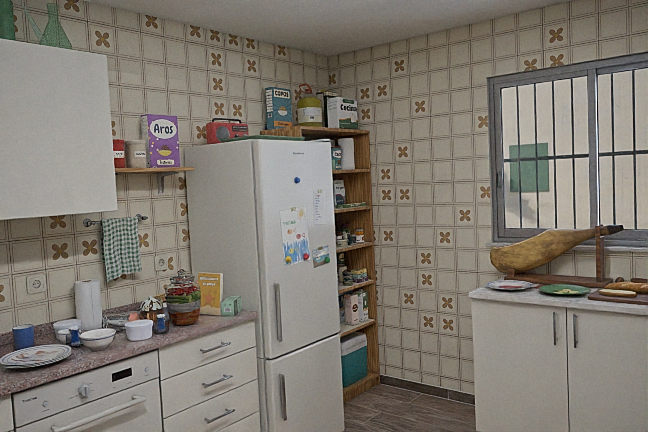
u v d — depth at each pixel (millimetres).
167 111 3124
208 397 2613
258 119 3680
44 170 2259
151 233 3043
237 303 2821
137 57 2976
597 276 3009
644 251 2990
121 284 2902
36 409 1999
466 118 3597
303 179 3045
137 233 2900
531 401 2906
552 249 3145
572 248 3221
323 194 3179
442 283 3798
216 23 3242
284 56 3878
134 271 2887
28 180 2210
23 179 2196
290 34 3564
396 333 4065
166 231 3119
